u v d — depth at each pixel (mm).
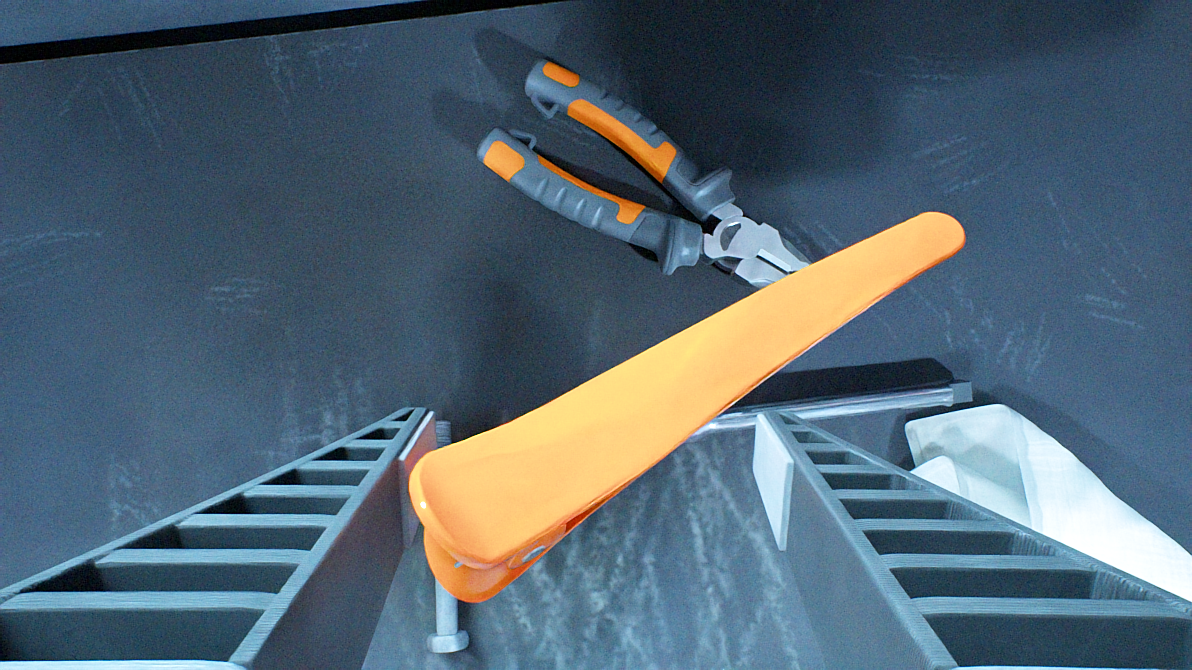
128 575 77
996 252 405
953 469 377
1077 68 421
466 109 426
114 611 69
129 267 415
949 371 395
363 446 107
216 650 70
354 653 87
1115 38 424
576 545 384
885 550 85
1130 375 392
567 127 423
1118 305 398
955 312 400
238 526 84
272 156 424
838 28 429
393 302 408
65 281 414
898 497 92
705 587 379
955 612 69
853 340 399
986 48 425
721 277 406
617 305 405
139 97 432
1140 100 417
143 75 434
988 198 410
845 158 416
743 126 420
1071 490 363
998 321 398
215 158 424
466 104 427
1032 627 70
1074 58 422
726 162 417
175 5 437
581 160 419
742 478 388
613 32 432
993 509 362
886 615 71
